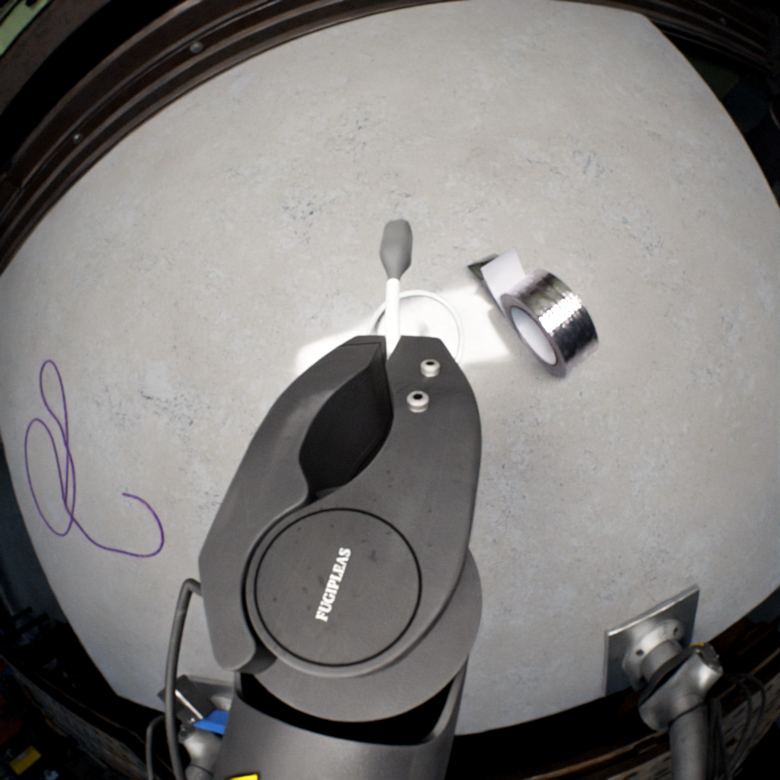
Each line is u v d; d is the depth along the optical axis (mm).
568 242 337
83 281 434
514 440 359
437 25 330
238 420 401
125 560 453
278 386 391
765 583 301
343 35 350
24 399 481
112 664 506
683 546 332
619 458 343
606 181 322
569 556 357
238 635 63
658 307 325
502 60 324
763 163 507
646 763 366
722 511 320
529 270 346
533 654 369
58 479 471
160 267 407
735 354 308
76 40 563
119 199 417
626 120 306
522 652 371
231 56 440
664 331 326
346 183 366
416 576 70
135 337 419
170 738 85
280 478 92
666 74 276
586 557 354
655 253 320
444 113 344
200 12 314
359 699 62
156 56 371
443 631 72
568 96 316
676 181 304
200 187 393
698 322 316
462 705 387
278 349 388
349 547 77
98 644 505
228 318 395
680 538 333
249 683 82
